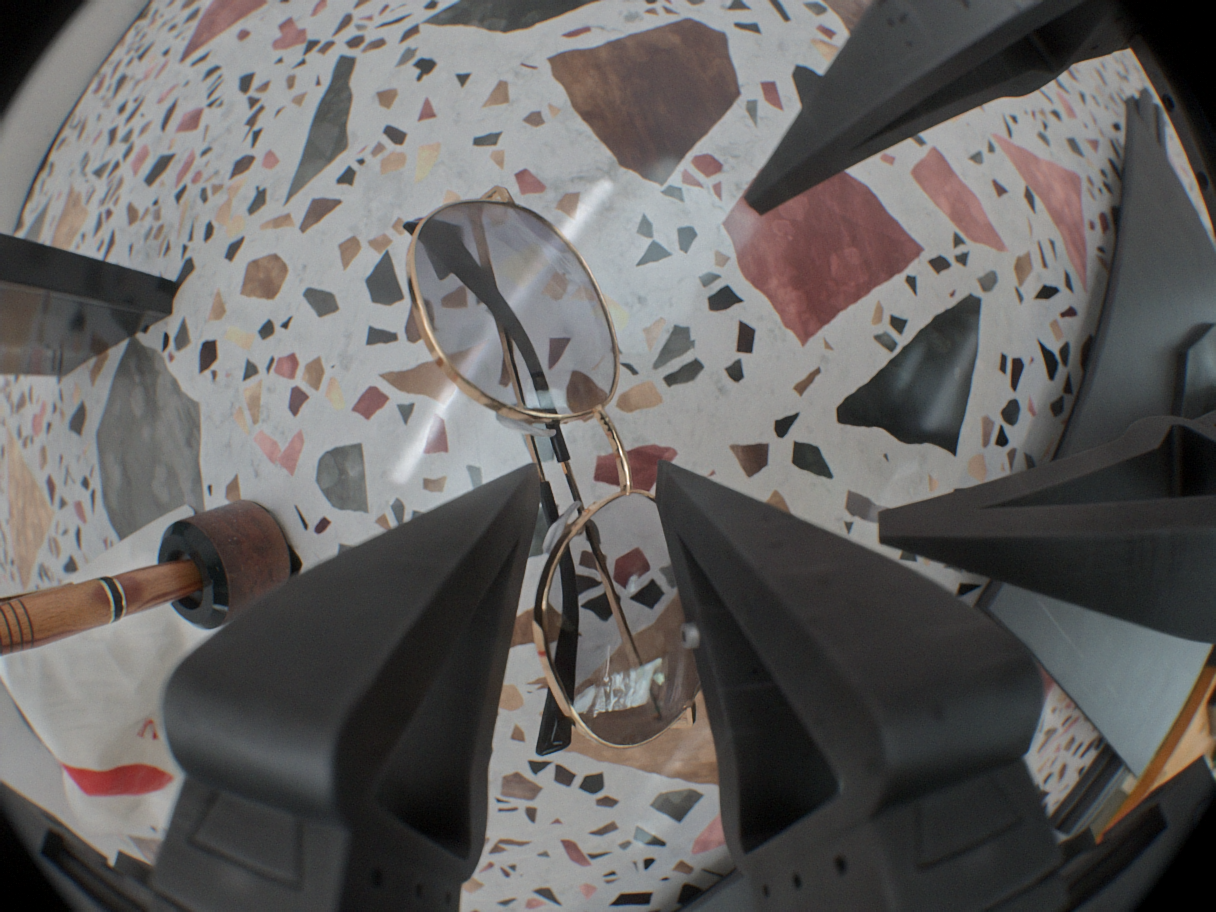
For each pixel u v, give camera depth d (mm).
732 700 63
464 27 158
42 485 180
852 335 171
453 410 175
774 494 176
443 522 65
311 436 176
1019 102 155
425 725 60
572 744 187
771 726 60
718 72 161
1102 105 149
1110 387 135
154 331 171
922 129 54
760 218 167
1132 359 133
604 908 199
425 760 56
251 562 150
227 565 137
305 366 173
